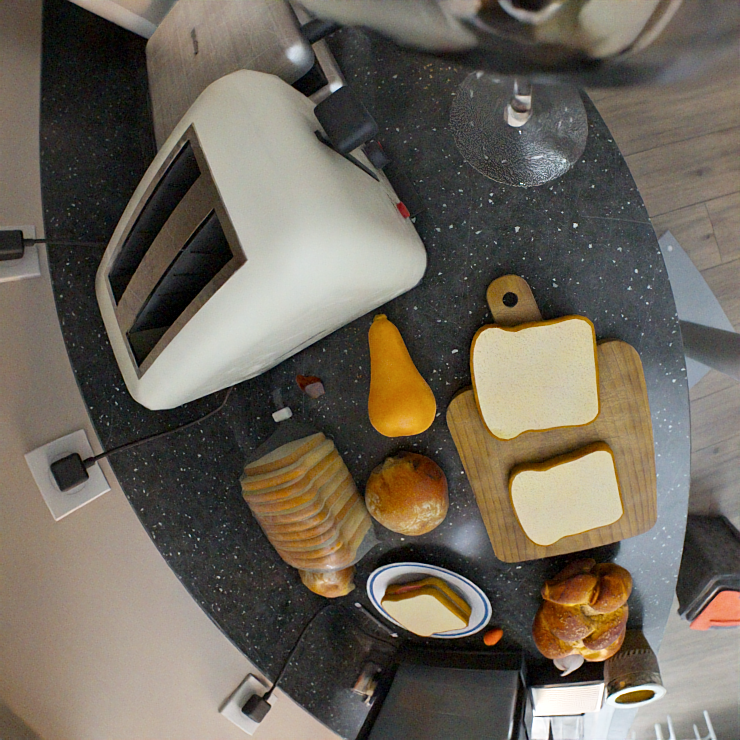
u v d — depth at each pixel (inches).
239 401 17.44
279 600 17.01
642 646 9.85
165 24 7.10
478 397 10.62
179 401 9.40
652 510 9.19
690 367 31.62
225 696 11.32
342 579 16.48
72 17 8.47
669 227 28.24
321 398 14.88
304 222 4.72
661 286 7.79
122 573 10.38
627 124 25.77
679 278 29.36
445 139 9.29
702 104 18.90
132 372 8.43
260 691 12.91
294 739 12.78
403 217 8.80
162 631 10.66
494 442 11.35
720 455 31.71
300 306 6.16
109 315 8.32
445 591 14.28
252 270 5.30
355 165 6.69
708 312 28.34
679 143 23.09
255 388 16.55
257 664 13.57
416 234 9.41
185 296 8.29
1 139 6.94
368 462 14.89
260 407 16.82
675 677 42.20
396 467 12.55
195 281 7.79
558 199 8.51
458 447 12.02
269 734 11.78
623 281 8.40
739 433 29.37
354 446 14.94
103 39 11.20
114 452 11.52
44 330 9.97
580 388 9.05
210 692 10.81
